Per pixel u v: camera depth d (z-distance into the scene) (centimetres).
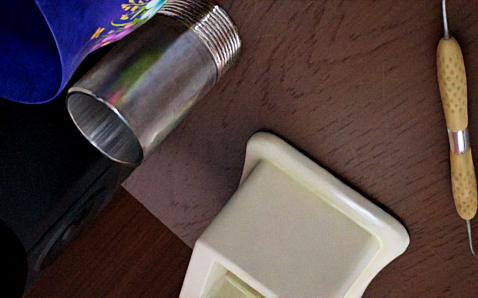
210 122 51.8
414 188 44.1
